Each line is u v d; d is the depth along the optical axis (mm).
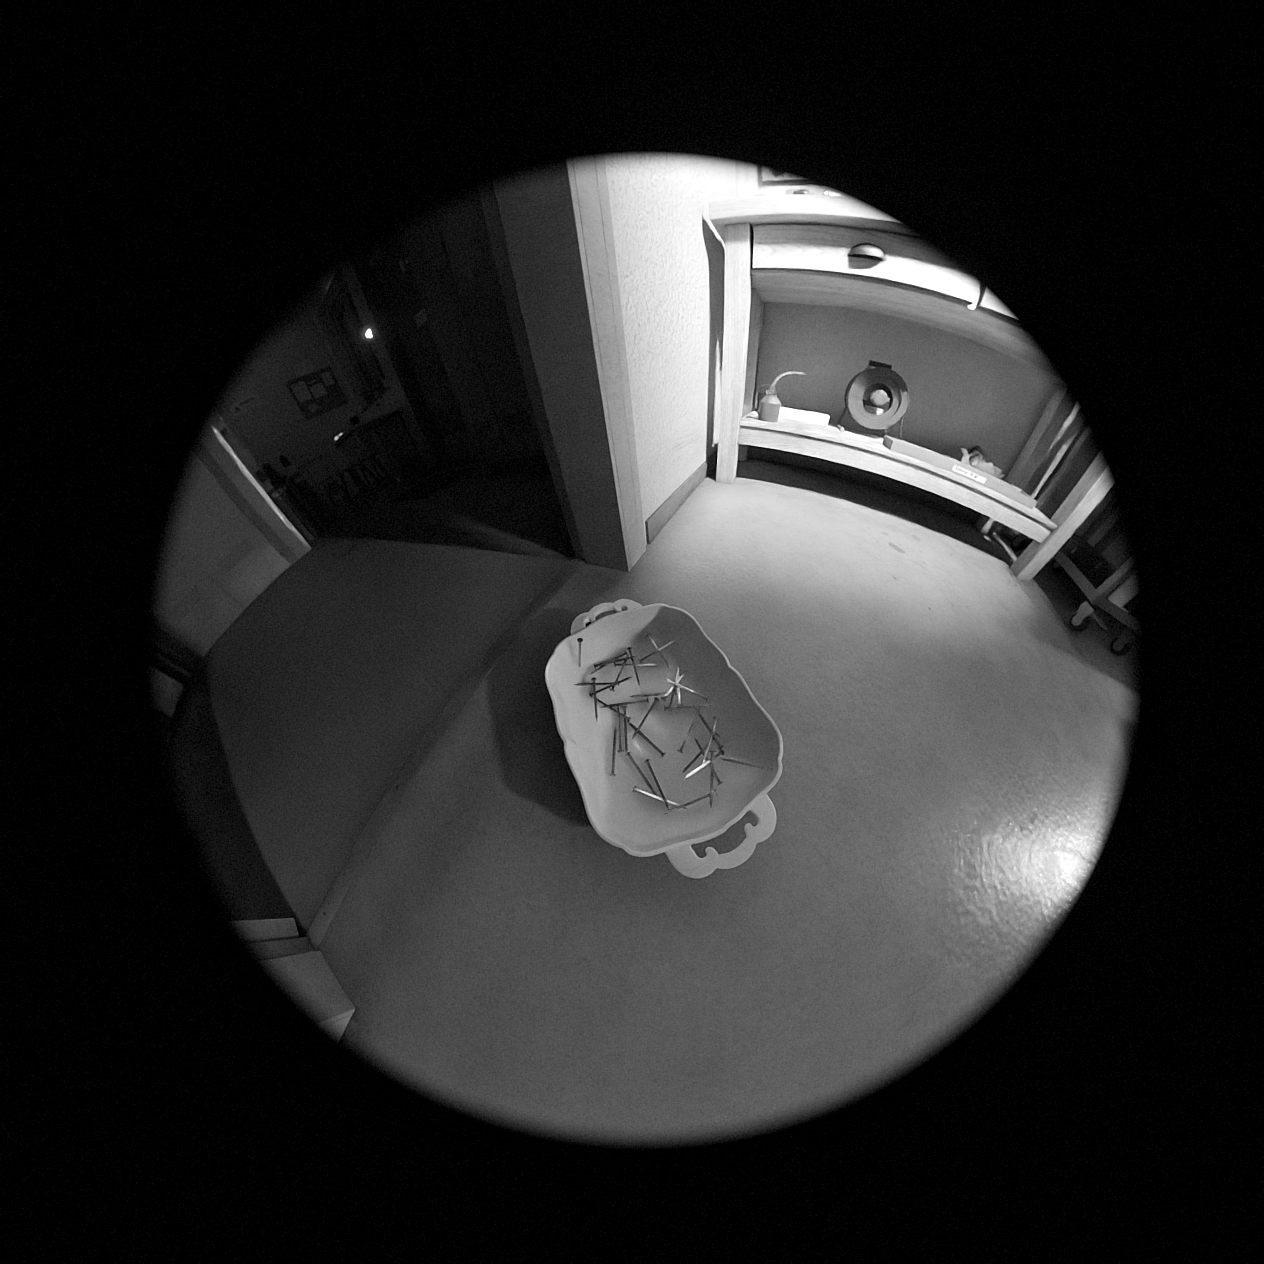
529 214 115
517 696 448
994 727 304
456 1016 154
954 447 653
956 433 610
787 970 187
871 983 152
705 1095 102
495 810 333
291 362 875
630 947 225
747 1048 135
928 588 536
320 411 1376
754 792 278
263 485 1165
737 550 654
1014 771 249
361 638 600
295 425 1231
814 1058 111
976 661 391
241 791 302
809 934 209
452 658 515
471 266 447
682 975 200
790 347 712
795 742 361
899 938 176
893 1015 118
